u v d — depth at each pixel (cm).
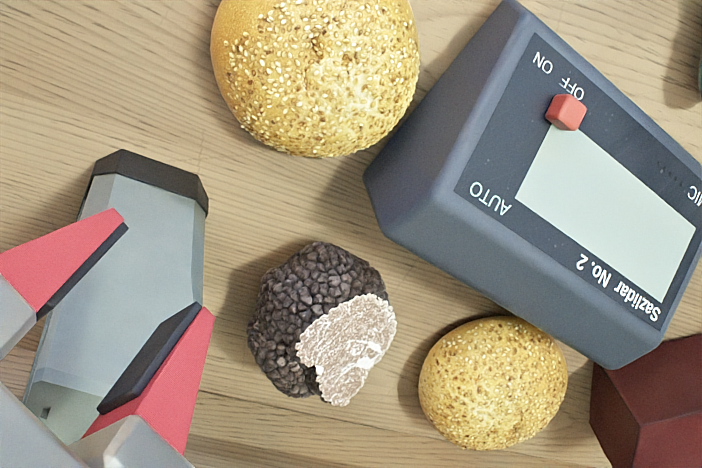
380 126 25.7
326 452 34.2
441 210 24.6
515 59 24.8
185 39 26.1
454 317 34.5
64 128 27.0
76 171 27.9
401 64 24.7
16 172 27.5
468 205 24.8
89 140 27.4
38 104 26.3
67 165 27.7
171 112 27.4
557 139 25.8
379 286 29.4
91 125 27.1
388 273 32.6
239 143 28.4
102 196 25.0
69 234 13.6
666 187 28.4
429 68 28.1
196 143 28.2
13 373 30.1
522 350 32.8
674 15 28.5
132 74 26.4
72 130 27.1
